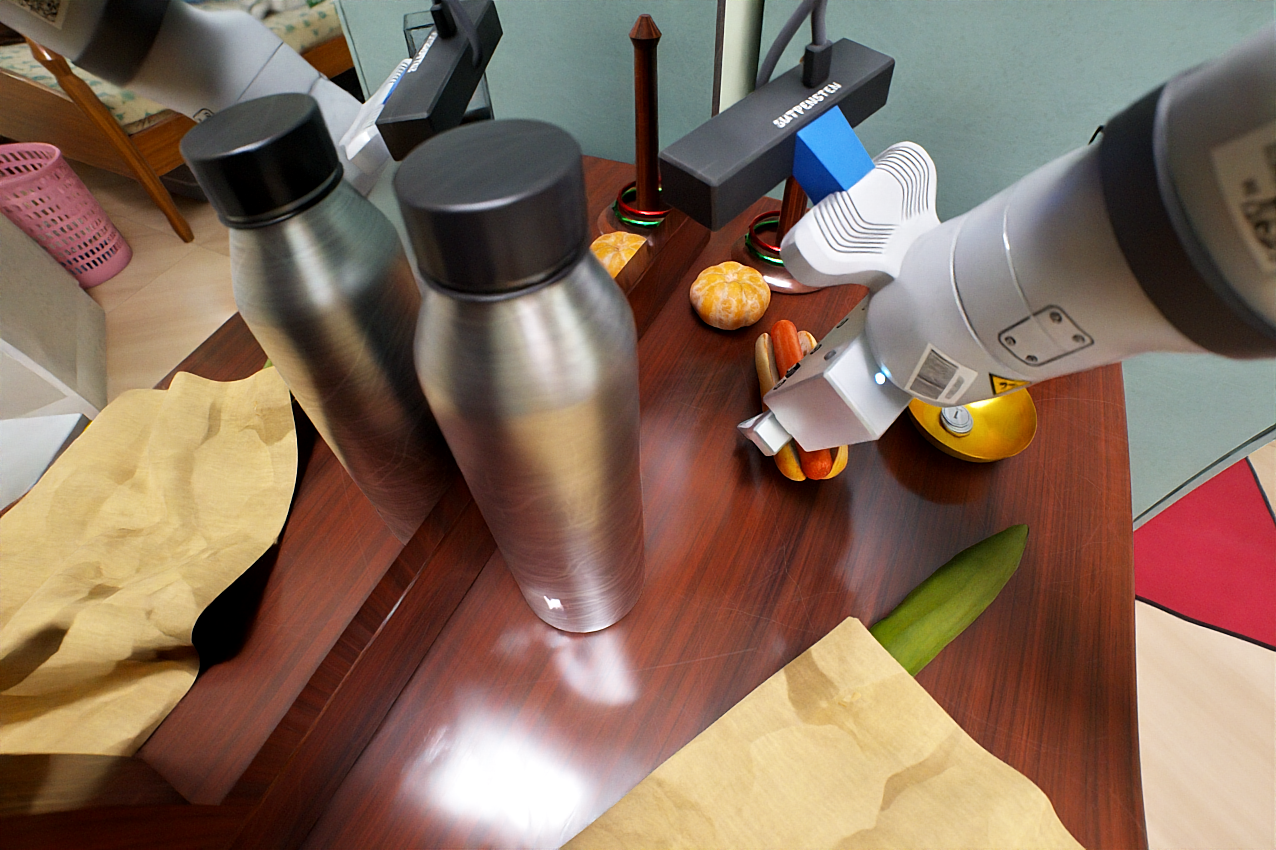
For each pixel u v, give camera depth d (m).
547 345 0.157
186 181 0.116
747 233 0.499
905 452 0.387
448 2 0.163
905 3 0.445
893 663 0.261
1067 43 0.412
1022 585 0.325
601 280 0.169
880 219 0.223
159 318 0.122
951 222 0.205
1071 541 0.341
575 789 0.270
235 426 0.153
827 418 0.270
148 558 0.138
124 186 0.105
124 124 0.102
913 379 0.229
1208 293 0.109
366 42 0.144
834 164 0.220
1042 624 0.309
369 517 0.226
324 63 0.136
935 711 0.263
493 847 0.252
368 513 0.224
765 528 0.357
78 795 0.140
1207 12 0.369
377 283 0.188
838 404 0.254
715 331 0.460
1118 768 0.260
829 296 0.484
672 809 0.253
